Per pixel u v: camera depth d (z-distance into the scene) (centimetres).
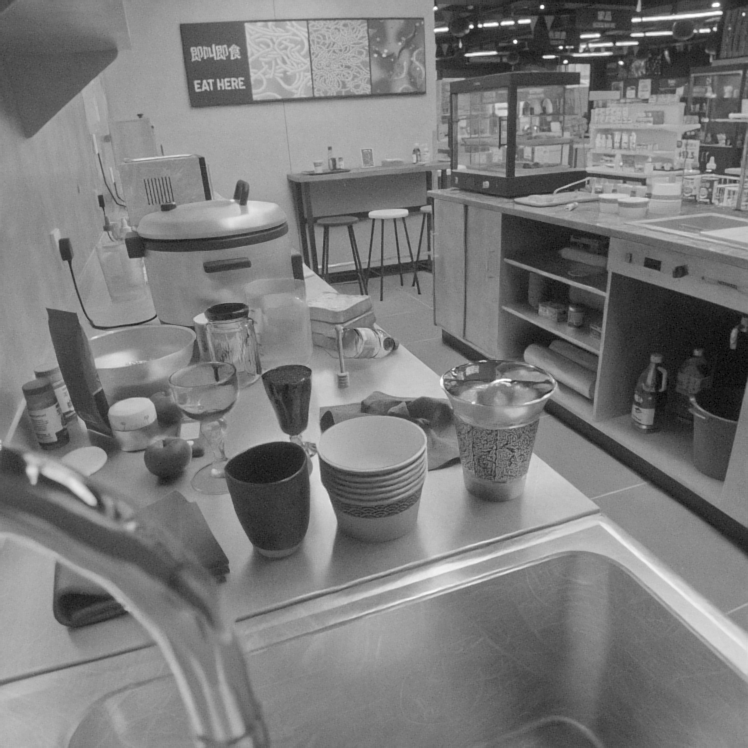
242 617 53.2
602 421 241.2
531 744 64.7
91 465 77.8
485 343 316.0
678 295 229.8
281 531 57.3
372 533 60.6
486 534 61.6
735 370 243.7
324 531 63.5
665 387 219.3
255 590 56.0
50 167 143.3
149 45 406.5
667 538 191.5
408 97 484.8
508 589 57.7
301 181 440.2
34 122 118.3
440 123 1221.2
